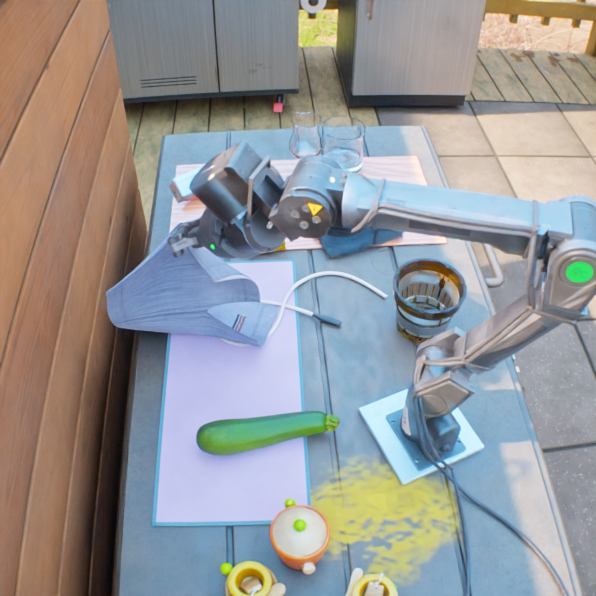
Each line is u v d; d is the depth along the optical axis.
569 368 1.782
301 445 0.914
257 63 2.409
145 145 2.513
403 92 2.581
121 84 2.421
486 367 0.757
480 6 2.305
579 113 2.741
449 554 0.803
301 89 2.805
